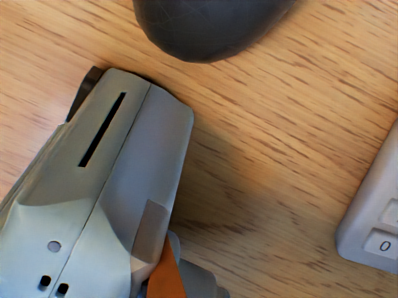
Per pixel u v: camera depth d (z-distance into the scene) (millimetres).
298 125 227
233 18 174
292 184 242
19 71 226
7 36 219
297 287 270
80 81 226
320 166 236
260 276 269
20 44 220
